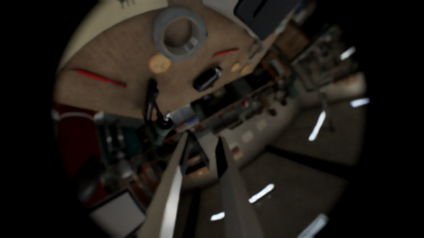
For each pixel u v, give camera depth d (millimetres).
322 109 1433
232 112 2278
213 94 2154
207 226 745
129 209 97
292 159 1203
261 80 2694
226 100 2533
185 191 1988
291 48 740
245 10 54
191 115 1630
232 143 2293
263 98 2356
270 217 503
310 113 1887
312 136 1134
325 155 610
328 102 1229
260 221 523
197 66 265
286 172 1059
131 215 88
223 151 55
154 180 2024
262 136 2324
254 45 255
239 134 2342
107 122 868
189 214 1015
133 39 82
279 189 850
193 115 1636
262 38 119
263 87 2069
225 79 492
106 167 603
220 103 2520
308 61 767
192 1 69
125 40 73
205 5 84
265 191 959
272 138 2300
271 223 413
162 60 163
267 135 2323
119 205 84
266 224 436
